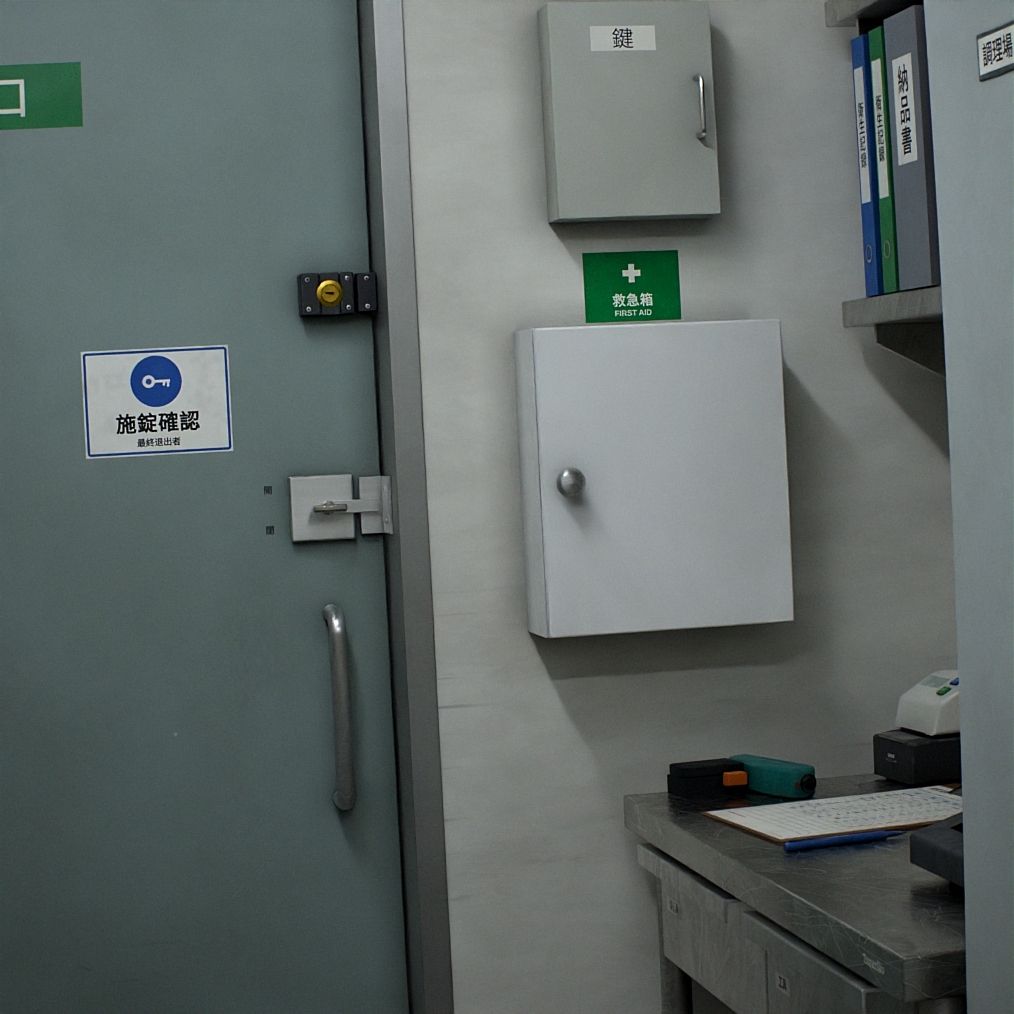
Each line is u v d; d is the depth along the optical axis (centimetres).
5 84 287.3
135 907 292.6
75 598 290.5
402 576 287.2
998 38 171.5
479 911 290.1
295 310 294.4
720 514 281.9
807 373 295.9
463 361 288.2
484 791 289.9
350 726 290.6
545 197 289.5
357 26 294.9
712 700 294.7
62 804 290.7
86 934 291.6
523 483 288.1
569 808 291.8
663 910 282.3
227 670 294.0
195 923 294.0
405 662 287.9
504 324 288.9
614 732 292.6
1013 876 178.3
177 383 292.0
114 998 292.4
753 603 282.8
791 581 283.6
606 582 279.6
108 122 289.8
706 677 294.5
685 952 273.1
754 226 294.2
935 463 299.2
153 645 292.3
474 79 287.6
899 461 298.3
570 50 283.4
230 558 293.7
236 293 293.1
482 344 288.5
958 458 185.5
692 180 286.4
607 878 292.9
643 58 285.0
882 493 298.0
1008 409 175.1
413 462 287.1
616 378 279.2
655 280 292.1
